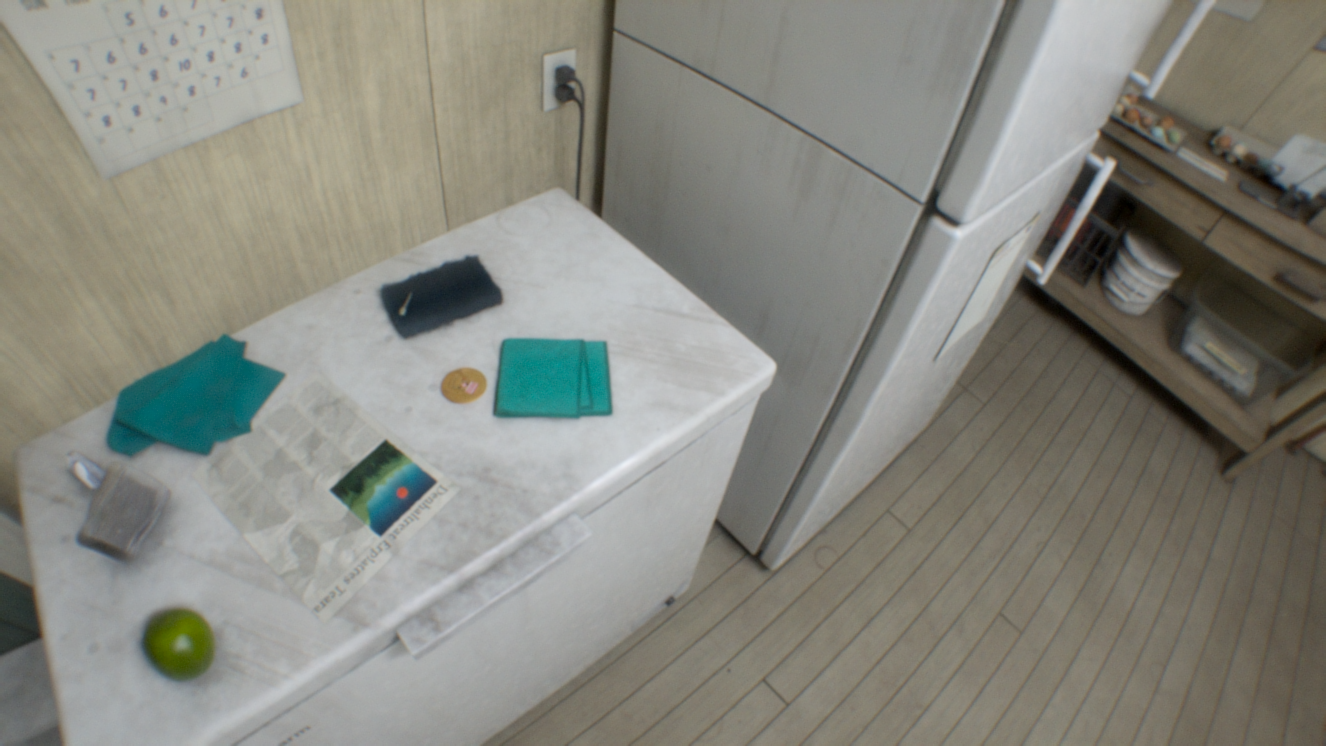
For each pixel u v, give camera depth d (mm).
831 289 995
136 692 529
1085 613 1564
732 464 1076
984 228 844
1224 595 1616
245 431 746
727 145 1016
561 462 772
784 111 895
